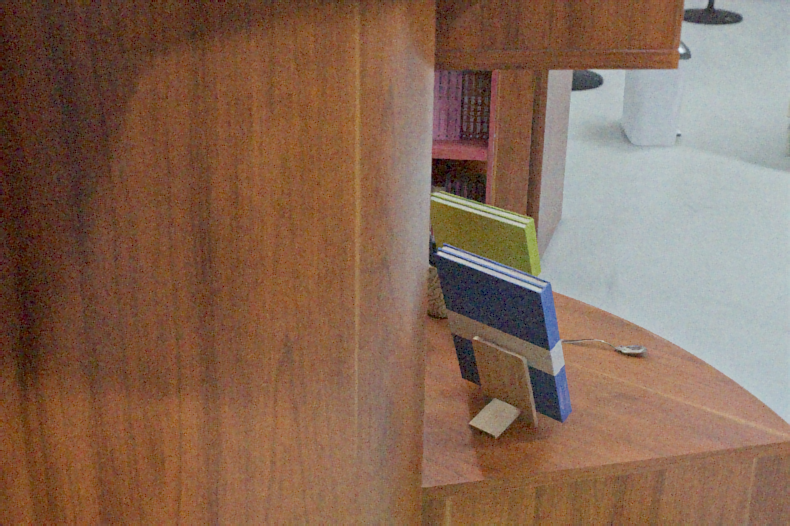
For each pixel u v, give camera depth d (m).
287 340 1.093
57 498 1.087
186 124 0.969
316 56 1.010
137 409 1.058
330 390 1.149
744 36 7.203
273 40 0.978
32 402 1.048
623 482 1.641
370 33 1.051
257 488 1.135
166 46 0.939
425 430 1.690
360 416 1.197
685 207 4.648
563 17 1.269
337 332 1.132
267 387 1.099
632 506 1.661
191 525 1.120
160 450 1.079
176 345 1.043
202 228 1.009
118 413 1.056
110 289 1.008
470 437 1.675
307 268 1.079
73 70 0.931
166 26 0.934
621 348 1.915
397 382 1.247
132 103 0.950
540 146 3.904
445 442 1.662
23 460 1.043
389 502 1.292
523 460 1.625
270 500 1.148
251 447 1.114
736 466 1.677
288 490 1.156
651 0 1.269
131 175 0.972
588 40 1.281
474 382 1.754
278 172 1.025
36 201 0.972
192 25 0.941
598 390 1.799
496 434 1.670
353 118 1.064
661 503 1.672
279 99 1.001
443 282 1.656
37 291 1.004
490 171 3.425
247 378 1.084
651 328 3.714
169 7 0.929
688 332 3.694
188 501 1.108
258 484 1.133
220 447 1.098
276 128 1.009
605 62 1.290
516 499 1.609
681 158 5.171
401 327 1.228
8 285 0.990
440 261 1.631
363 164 1.092
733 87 6.192
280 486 1.149
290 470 1.149
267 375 1.094
